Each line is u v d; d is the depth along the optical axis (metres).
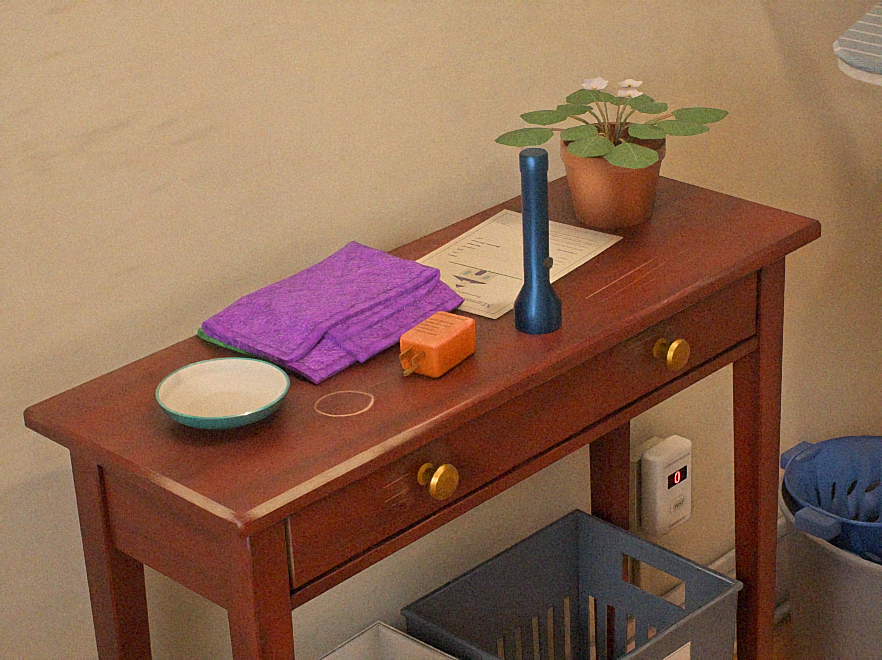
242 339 1.748
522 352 1.736
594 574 2.244
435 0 1.960
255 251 1.879
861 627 2.414
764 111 2.418
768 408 2.043
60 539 1.803
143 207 1.767
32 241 1.691
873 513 2.592
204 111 1.787
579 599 2.276
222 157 1.817
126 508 1.676
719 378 2.507
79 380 1.769
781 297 2.003
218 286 1.857
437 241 1.968
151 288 1.799
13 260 1.682
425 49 1.968
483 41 2.025
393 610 2.170
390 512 1.666
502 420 1.740
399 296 1.791
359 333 1.744
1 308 1.687
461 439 1.707
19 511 1.760
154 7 1.716
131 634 1.763
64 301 1.733
